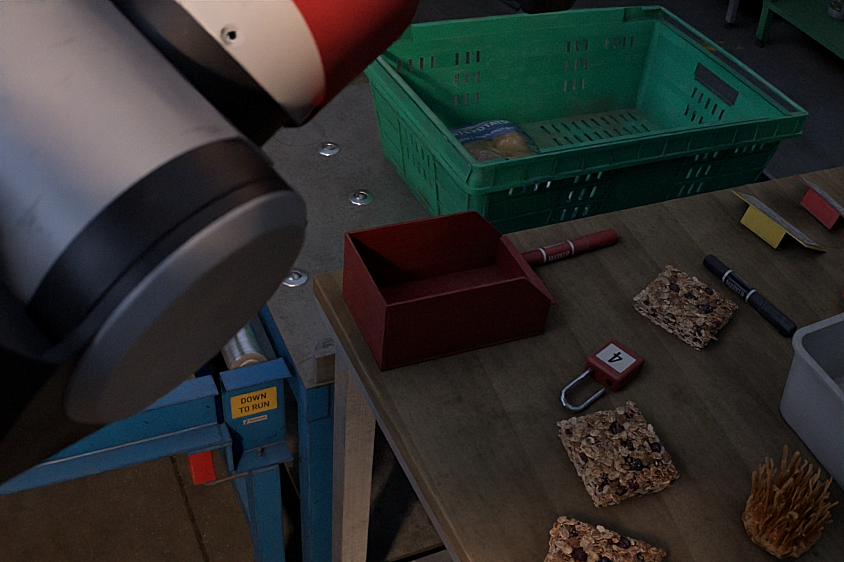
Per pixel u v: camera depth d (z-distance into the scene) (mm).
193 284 186
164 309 183
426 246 909
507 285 829
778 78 3320
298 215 214
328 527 1282
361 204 1355
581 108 1588
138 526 1594
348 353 873
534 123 1556
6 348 170
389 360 832
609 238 1004
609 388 841
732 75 1426
